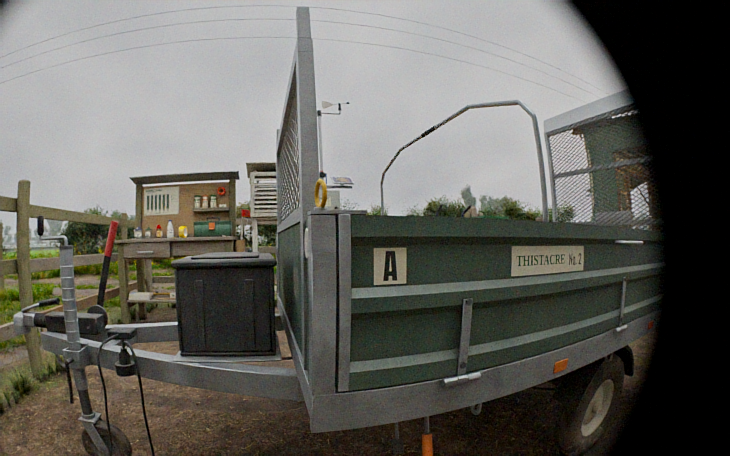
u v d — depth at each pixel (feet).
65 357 2.970
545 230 1.912
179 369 2.900
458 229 1.849
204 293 3.020
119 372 2.836
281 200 5.068
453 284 1.896
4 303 12.022
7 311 10.855
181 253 9.821
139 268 11.298
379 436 4.082
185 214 11.430
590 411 2.412
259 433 4.337
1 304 12.171
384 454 3.633
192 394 5.567
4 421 3.410
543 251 1.961
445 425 4.096
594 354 2.035
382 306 1.830
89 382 5.581
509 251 1.934
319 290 1.798
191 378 2.874
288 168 3.842
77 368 2.986
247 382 2.741
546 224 1.911
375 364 1.866
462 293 1.869
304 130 2.163
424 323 1.900
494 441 3.389
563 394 2.484
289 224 3.158
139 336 4.171
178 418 4.649
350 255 1.800
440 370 1.880
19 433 3.256
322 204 1.793
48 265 6.375
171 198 11.358
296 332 2.911
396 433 2.060
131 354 3.040
